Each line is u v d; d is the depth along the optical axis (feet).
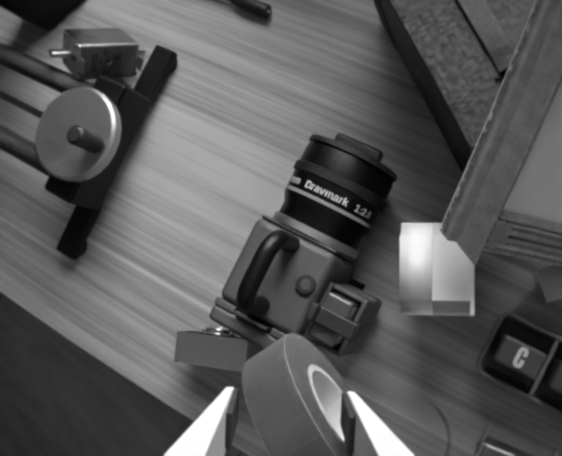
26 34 1.949
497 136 1.005
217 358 1.500
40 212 1.839
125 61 1.698
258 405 0.719
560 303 1.418
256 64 1.707
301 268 1.315
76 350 5.091
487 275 1.473
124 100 1.602
